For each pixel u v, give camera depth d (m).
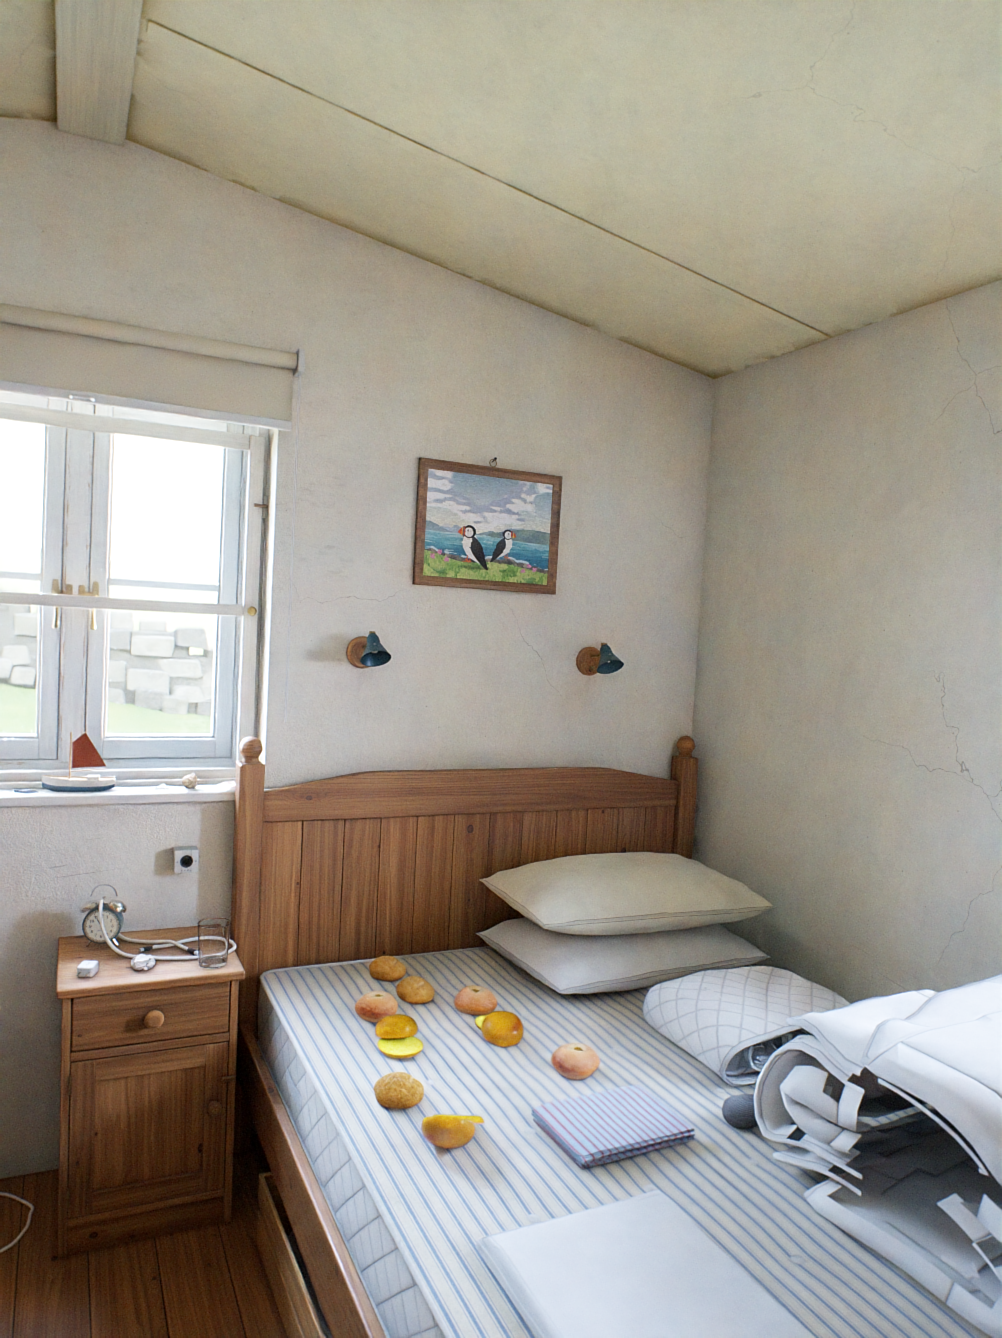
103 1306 1.885
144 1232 2.098
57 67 1.916
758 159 1.843
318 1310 1.880
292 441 2.469
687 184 1.977
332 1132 1.735
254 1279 1.991
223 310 2.370
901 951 2.304
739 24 1.499
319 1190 1.725
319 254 2.464
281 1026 2.156
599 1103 1.782
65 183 2.194
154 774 2.463
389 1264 1.420
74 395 2.185
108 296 2.253
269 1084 2.111
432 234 2.429
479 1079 1.907
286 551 2.483
